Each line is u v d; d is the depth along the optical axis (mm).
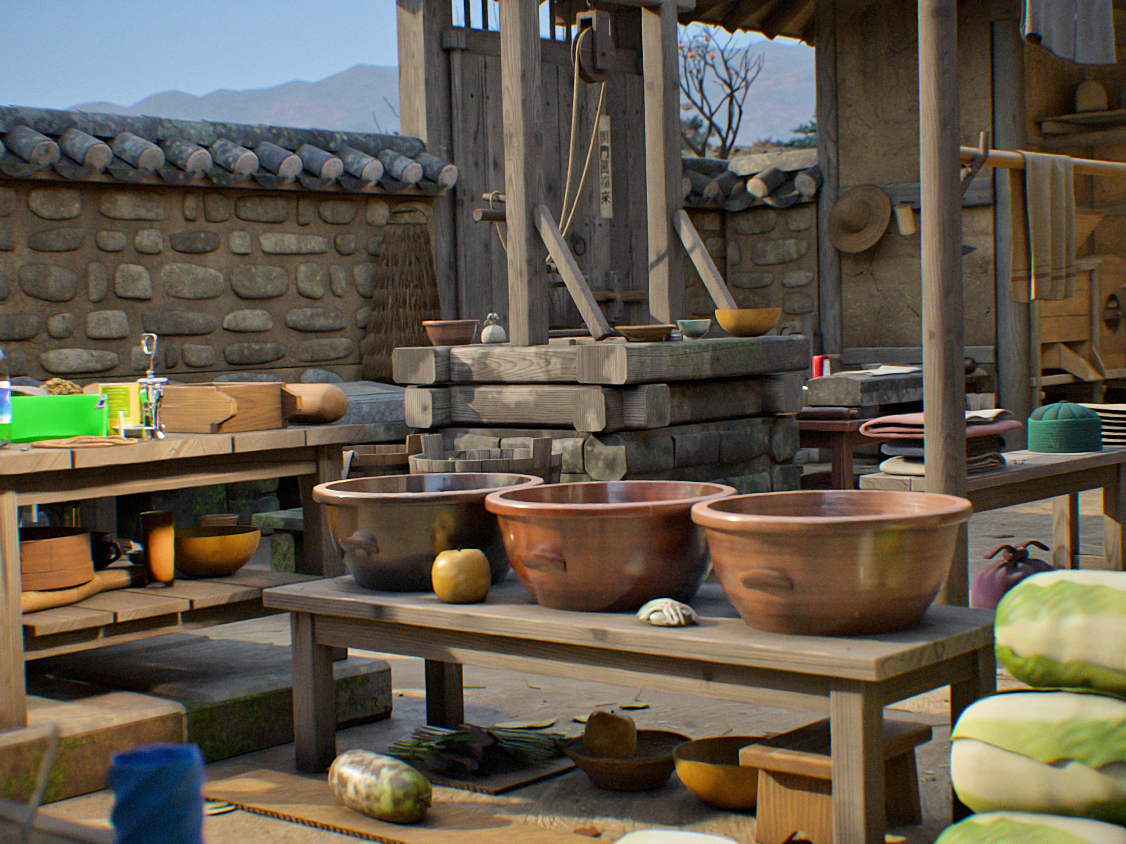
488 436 5789
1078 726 2277
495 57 8945
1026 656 2393
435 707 3584
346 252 8228
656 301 6267
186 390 3595
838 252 9898
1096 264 10477
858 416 6339
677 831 2878
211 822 3011
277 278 7932
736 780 2920
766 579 2646
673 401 5640
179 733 3365
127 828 1353
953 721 2845
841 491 2982
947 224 4058
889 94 9634
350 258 8267
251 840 2899
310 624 3304
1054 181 4467
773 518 2626
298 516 5459
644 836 2665
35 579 3336
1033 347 9936
